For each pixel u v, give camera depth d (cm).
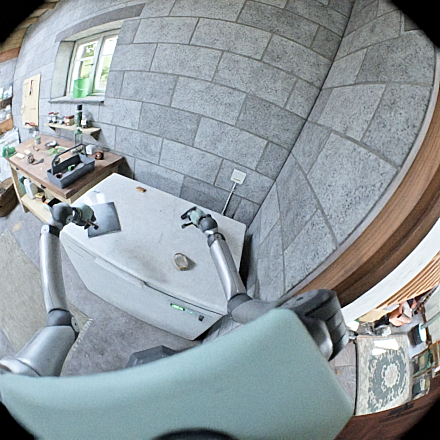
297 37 50.9
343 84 43.6
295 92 74.5
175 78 82.1
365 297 43.1
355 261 29.1
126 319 116.8
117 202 90.7
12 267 86.3
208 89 84.4
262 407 7.2
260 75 73.2
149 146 115.5
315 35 46.0
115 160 116.2
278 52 61.1
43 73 67.7
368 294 41.9
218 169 116.9
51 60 59.3
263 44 59.8
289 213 69.6
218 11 47.5
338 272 33.2
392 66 14.4
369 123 29.1
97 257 66.0
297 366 10.1
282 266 57.8
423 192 14.6
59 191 76.6
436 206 13.3
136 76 82.2
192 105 92.5
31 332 64.3
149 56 72.3
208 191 129.1
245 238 135.8
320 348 14.5
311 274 41.1
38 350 12.3
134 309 103.2
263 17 46.4
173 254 79.5
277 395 8.1
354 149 35.3
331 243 36.2
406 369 98.4
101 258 66.5
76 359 74.0
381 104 23.2
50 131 117.0
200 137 105.1
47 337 17.2
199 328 92.2
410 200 17.7
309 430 5.2
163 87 86.7
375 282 29.1
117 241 73.5
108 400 5.1
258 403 7.5
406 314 144.1
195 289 70.3
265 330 12.3
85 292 116.7
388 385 85.4
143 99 93.2
